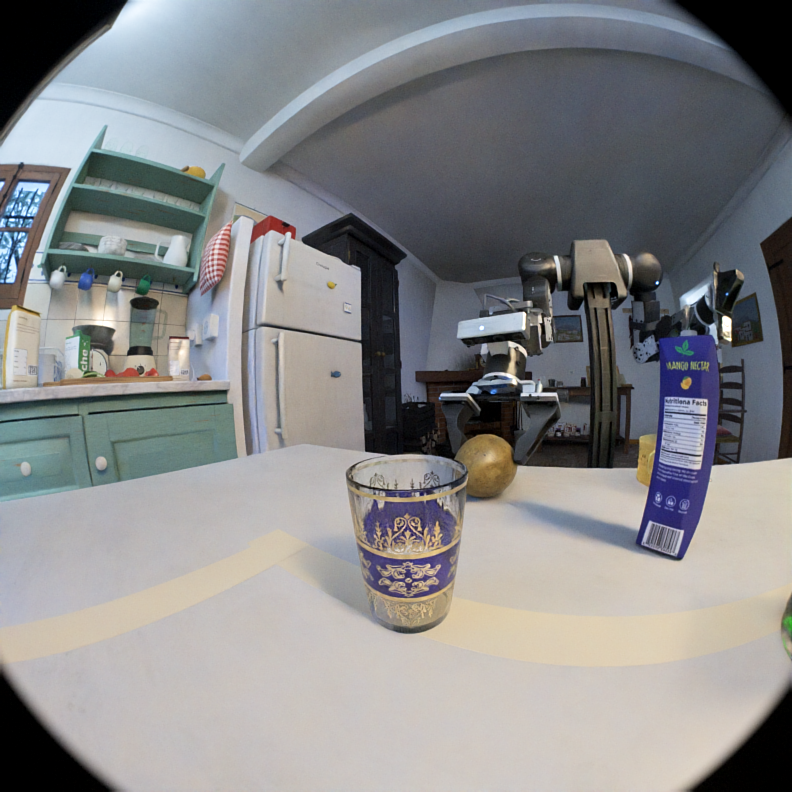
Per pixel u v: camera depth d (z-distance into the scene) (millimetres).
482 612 123
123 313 756
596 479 300
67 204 298
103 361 602
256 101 763
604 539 168
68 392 322
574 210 1856
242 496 296
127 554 127
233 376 818
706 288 2143
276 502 288
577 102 710
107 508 184
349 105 867
